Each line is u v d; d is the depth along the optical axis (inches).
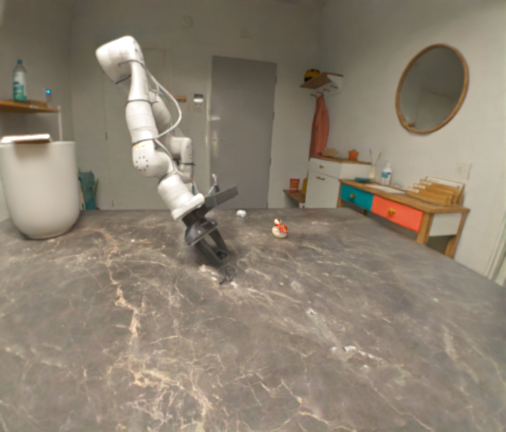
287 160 119.08
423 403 10.40
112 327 14.82
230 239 30.88
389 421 9.69
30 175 23.05
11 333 12.49
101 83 91.93
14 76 46.57
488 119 36.73
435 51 45.91
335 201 73.52
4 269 19.21
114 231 30.86
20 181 22.71
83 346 12.93
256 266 24.44
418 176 54.45
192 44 95.16
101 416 9.15
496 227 35.93
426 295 20.21
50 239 26.72
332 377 12.38
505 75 31.88
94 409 9.40
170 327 15.46
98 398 10.00
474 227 40.63
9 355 10.86
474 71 38.01
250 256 26.55
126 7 84.98
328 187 77.92
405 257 28.02
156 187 110.25
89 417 8.95
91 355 12.42
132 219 35.96
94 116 95.61
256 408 10.55
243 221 38.25
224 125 108.23
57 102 81.38
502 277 37.52
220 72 101.00
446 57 43.40
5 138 21.77
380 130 67.48
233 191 23.53
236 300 18.87
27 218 24.11
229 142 110.97
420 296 20.07
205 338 14.80
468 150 41.47
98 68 89.85
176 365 12.63
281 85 107.67
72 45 84.84
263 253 27.47
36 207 24.24
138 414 9.62
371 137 71.73
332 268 24.79
